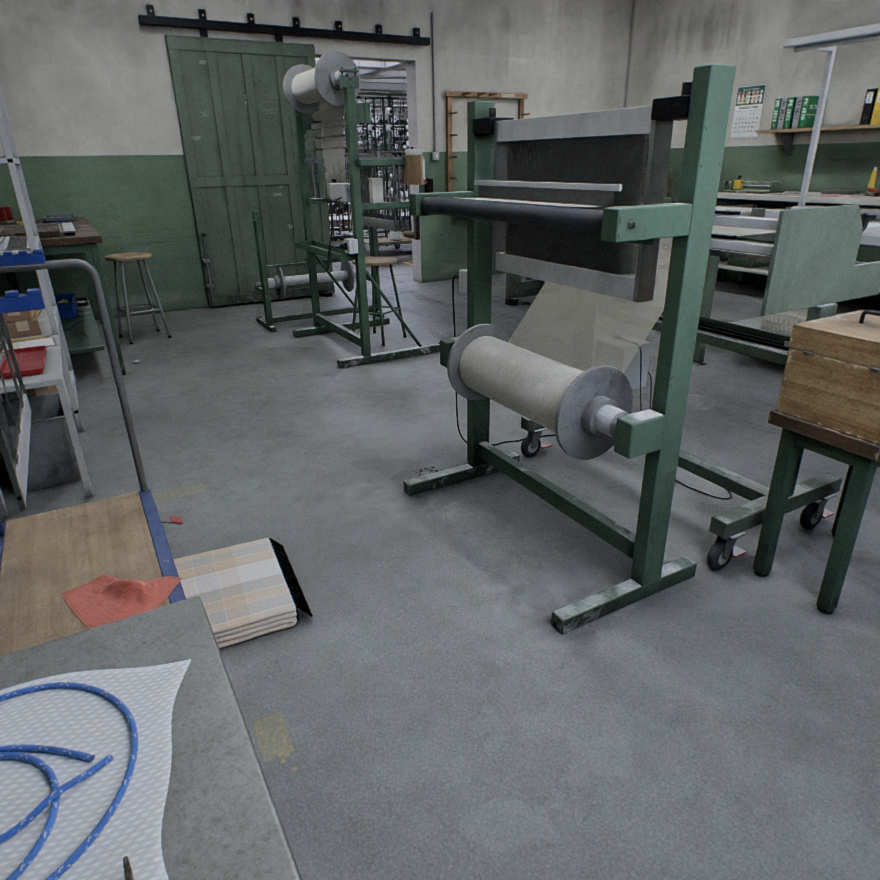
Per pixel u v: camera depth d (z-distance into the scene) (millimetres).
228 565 2004
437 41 6171
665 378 1653
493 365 2087
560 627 1784
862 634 1771
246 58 5341
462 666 1684
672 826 1273
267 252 5962
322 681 1643
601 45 7067
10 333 2941
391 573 2069
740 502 2454
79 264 1968
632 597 1895
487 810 1311
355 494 2564
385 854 1231
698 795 1334
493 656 1716
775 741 1453
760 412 3307
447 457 2868
